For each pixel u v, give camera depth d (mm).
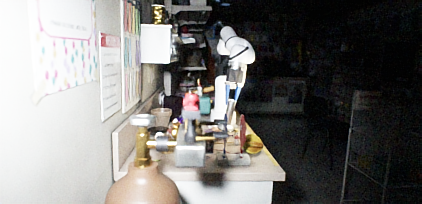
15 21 401
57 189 540
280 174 954
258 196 974
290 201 2473
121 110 1021
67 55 568
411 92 2920
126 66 1029
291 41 7299
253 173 947
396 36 3465
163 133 1327
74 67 603
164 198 627
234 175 944
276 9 6607
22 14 418
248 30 6980
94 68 727
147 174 637
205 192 958
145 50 1317
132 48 1143
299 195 2587
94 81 733
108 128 866
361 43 4051
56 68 524
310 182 2868
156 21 1341
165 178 680
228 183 958
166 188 650
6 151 388
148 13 1565
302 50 7320
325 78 6946
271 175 952
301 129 5032
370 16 3992
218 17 8136
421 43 3076
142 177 633
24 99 428
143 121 620
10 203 399
